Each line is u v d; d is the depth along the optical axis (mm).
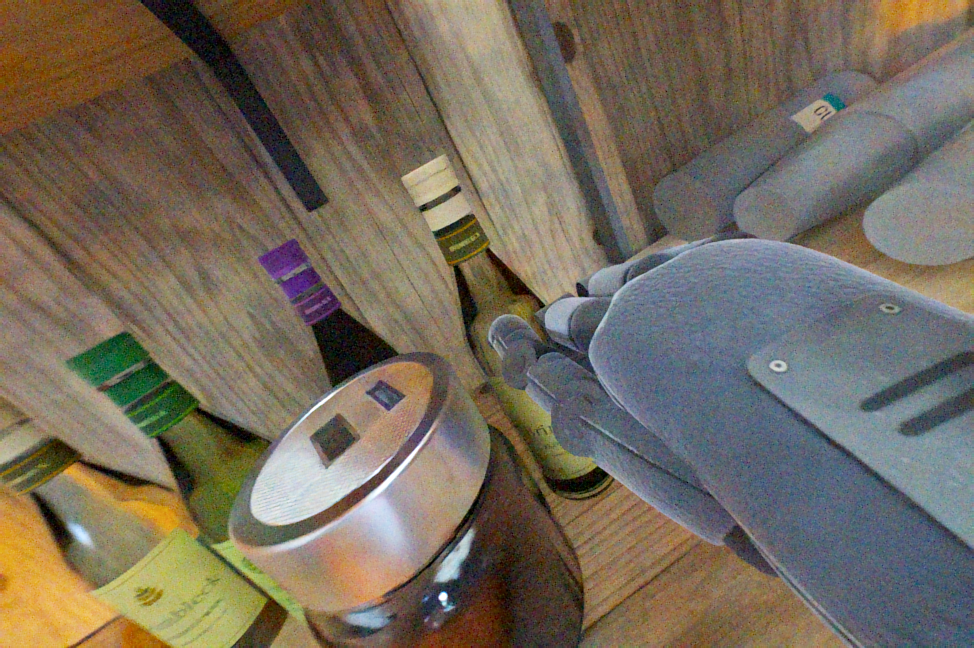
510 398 260
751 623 201
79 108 344
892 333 74
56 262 366
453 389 188
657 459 90
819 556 63
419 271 465
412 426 174
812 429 69
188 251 392
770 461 70
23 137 339
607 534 269
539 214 490
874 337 74
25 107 316
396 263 455
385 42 394
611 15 452
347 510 146
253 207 398
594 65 462
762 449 72
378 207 433
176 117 362
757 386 77
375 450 172
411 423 177
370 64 395
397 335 477
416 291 470
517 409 264
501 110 444
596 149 489
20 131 338
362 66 394
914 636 56
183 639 291
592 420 110
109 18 270
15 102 305
